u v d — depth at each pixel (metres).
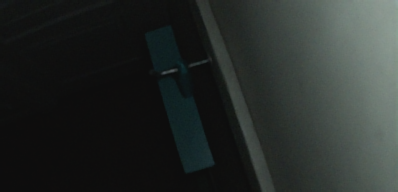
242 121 0.329
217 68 0.362
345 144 0.142
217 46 0.351
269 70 0.232
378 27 0.093
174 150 1.807
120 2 1.166
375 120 0.111
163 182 1.759
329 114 0.153
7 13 0.942
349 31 0.113
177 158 1.795
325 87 0.149
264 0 0.196
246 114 0.331
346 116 0.135
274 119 0.255
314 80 0.160
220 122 0.626
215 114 0.671
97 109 1.869
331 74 0.139
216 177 1.337
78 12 1.128
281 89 0.218
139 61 1.772
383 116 0.104
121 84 1.910
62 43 1.300
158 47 0.521
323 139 0.168
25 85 1.470
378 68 0.101
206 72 0.611
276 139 0.265
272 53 0.214
